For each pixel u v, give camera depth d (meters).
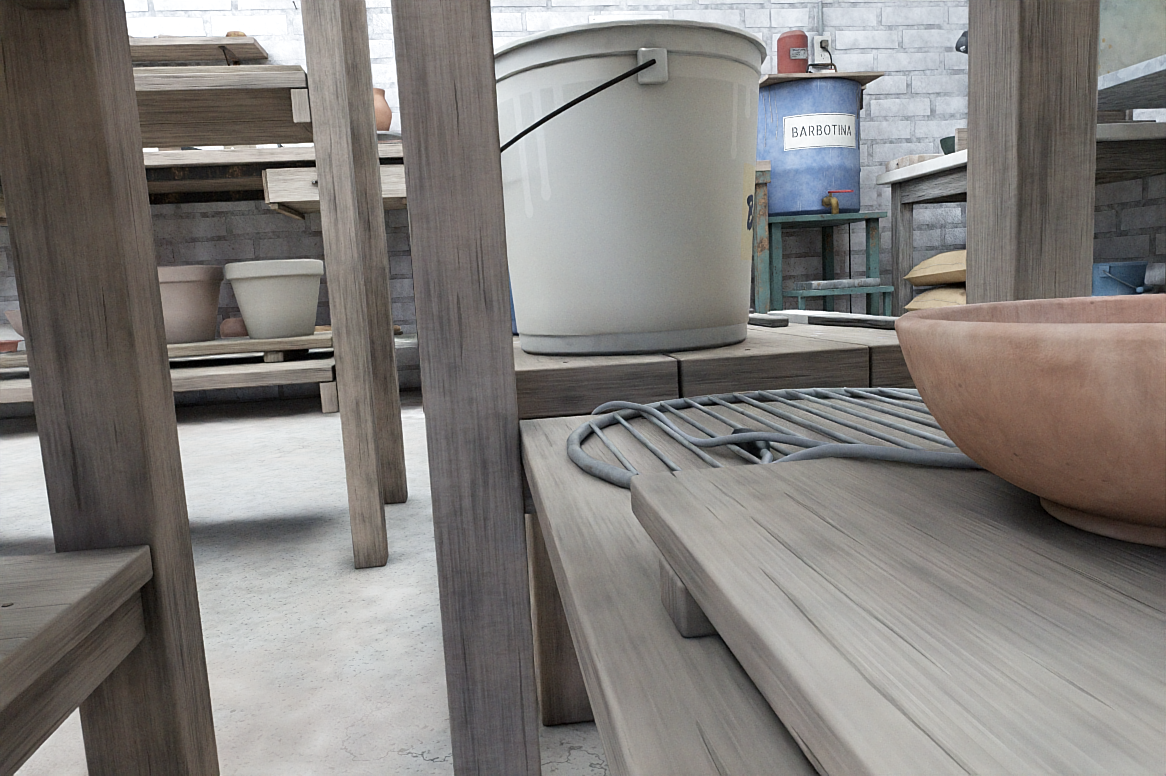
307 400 3.126
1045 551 0.176
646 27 0.645
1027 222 0.544
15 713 0.358
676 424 0.519
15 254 0.462
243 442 2.262
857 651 0.135
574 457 0.415
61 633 0.384
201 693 0.549
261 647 0.912
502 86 0.709
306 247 3.138
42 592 0.415
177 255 3.080
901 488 0.232
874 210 3.432
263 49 2.964
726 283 0.718
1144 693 0.117
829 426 0.485
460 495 0.515
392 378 1.478
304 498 1.586
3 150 0.455
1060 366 0.152
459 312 0.500
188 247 3.079
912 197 2.972
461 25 0.479
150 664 0.501
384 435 1.489
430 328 0.499
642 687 0.186
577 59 0.657
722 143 0.689
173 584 0.515
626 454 0.437
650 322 0.693
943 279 2.850
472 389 0.507
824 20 3.299
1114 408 0.148
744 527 0.204
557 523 0.317
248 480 1.774
